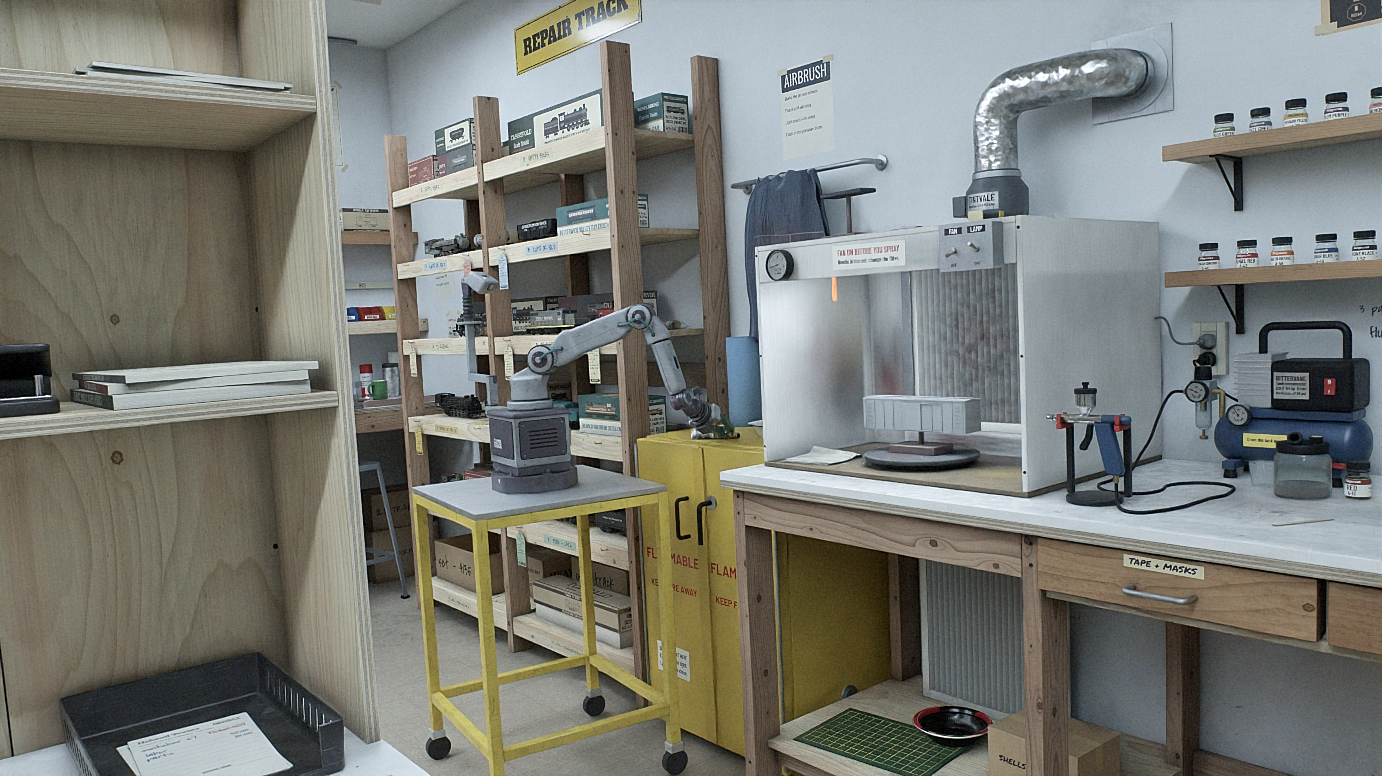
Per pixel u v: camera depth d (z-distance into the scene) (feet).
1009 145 7.682
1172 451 7.324
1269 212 6.664
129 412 3.334
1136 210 7.372
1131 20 7.266
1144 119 7.262
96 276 4.077
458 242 13.374
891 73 8.989
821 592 8.728
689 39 11.073
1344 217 6.319
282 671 4.215
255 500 4.513
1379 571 4.355
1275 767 6.937
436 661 9.383
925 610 8.607
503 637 13.083
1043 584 5.708
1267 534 4.925
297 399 3.695
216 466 4.401
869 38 9.144
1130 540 5.246
